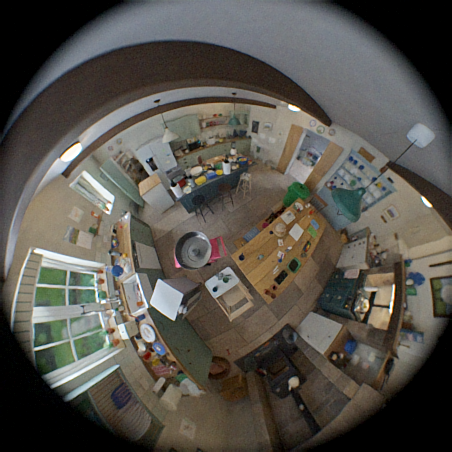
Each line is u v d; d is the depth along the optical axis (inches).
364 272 27.59
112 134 23.36
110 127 18.72
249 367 25.13
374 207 35.73
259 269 45.56
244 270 45.79
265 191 112.31
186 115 74.00
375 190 30.37
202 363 22.04
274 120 83.68
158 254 77.58
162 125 62.81
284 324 45.29
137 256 48.33
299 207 63.56
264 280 42.56
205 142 114.43
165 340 22.53
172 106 34.71
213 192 96.70
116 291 28.03
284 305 53.85
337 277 47.54
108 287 25.33
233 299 44.25
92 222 31.75
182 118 68.68
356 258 42.53
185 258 46.55
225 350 37.22
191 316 52.37
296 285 60.73
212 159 87.13
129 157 117.72
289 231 55.09
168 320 35.33
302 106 17.87
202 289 64.14
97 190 45.28
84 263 18.75
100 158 42.82
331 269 61.36
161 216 99.08
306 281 60.90
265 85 9.96
